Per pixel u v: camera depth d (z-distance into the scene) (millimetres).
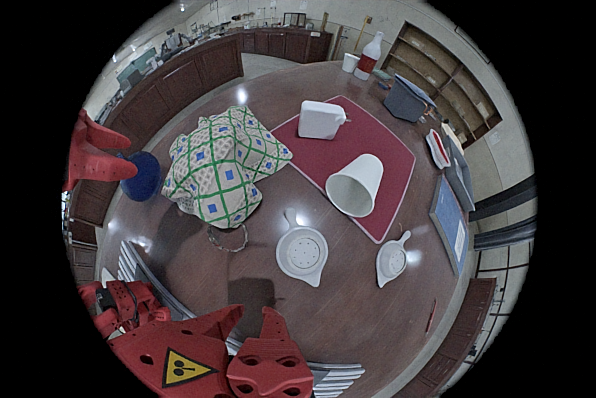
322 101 311
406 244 225
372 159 194
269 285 181
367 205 197
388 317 177
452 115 1044
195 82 1047
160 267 153
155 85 558
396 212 238
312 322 169
